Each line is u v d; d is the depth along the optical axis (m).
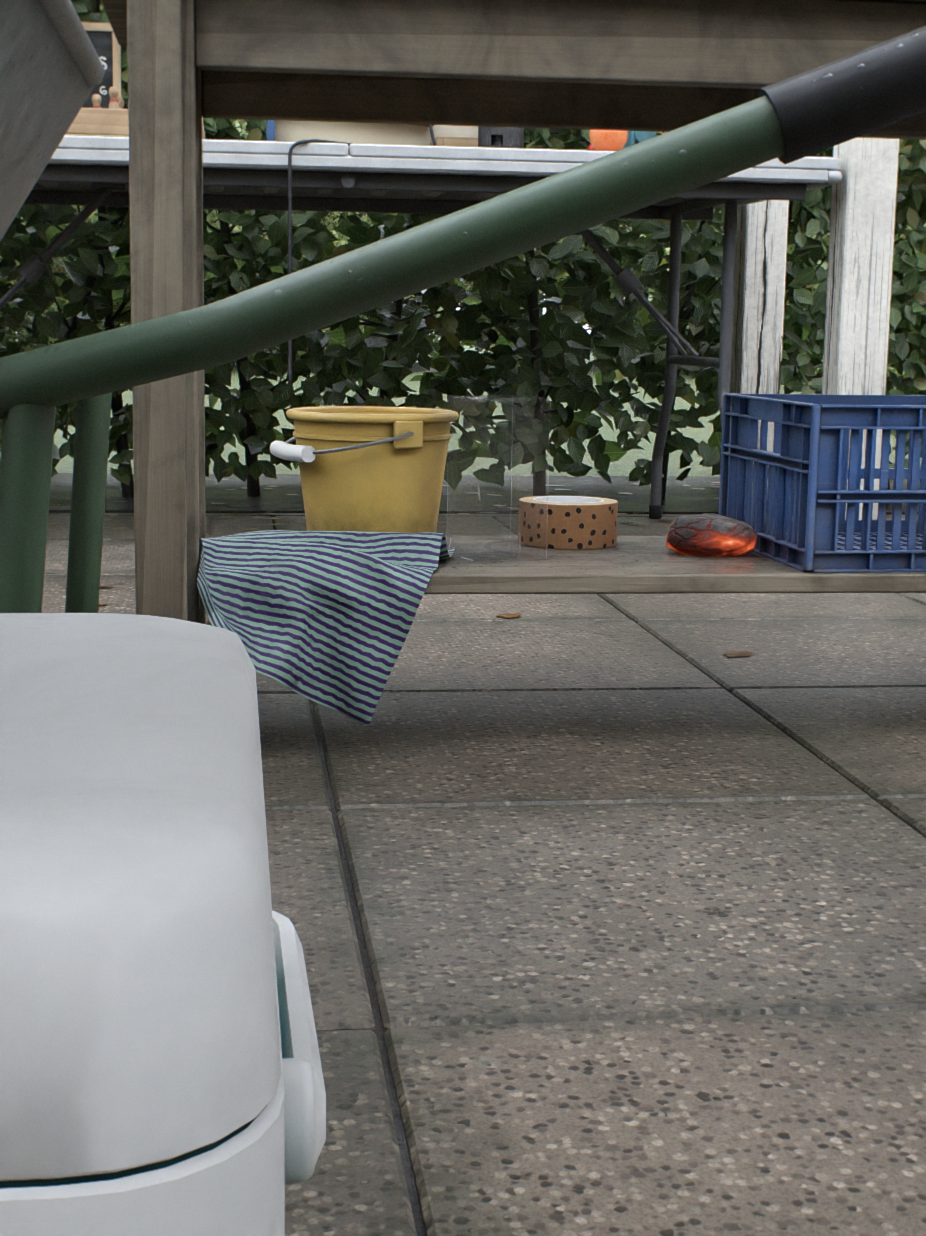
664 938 1.244
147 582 1.583
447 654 2.310
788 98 0.815
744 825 1.532
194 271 1.618
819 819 1.555
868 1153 0.922
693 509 4.202
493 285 4.124
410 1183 0.893
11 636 0.462
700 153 0.819
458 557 1.881
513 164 3.182
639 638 2.453
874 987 1.157
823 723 1.938
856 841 1.489
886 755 1.795
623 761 1.753
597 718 1.946
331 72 1.625
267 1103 0.300
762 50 1.663
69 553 1.294
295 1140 0.399
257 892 0.297
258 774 0.363
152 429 1.562
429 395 4.092
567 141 4.055
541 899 1.325
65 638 0.460
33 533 0.855
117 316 4.229
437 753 1.774
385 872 1.385
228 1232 0.290
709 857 1.438
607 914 1.293
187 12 1.579
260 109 1.985
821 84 0.815
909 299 4.286
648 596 2.843
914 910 1.313
